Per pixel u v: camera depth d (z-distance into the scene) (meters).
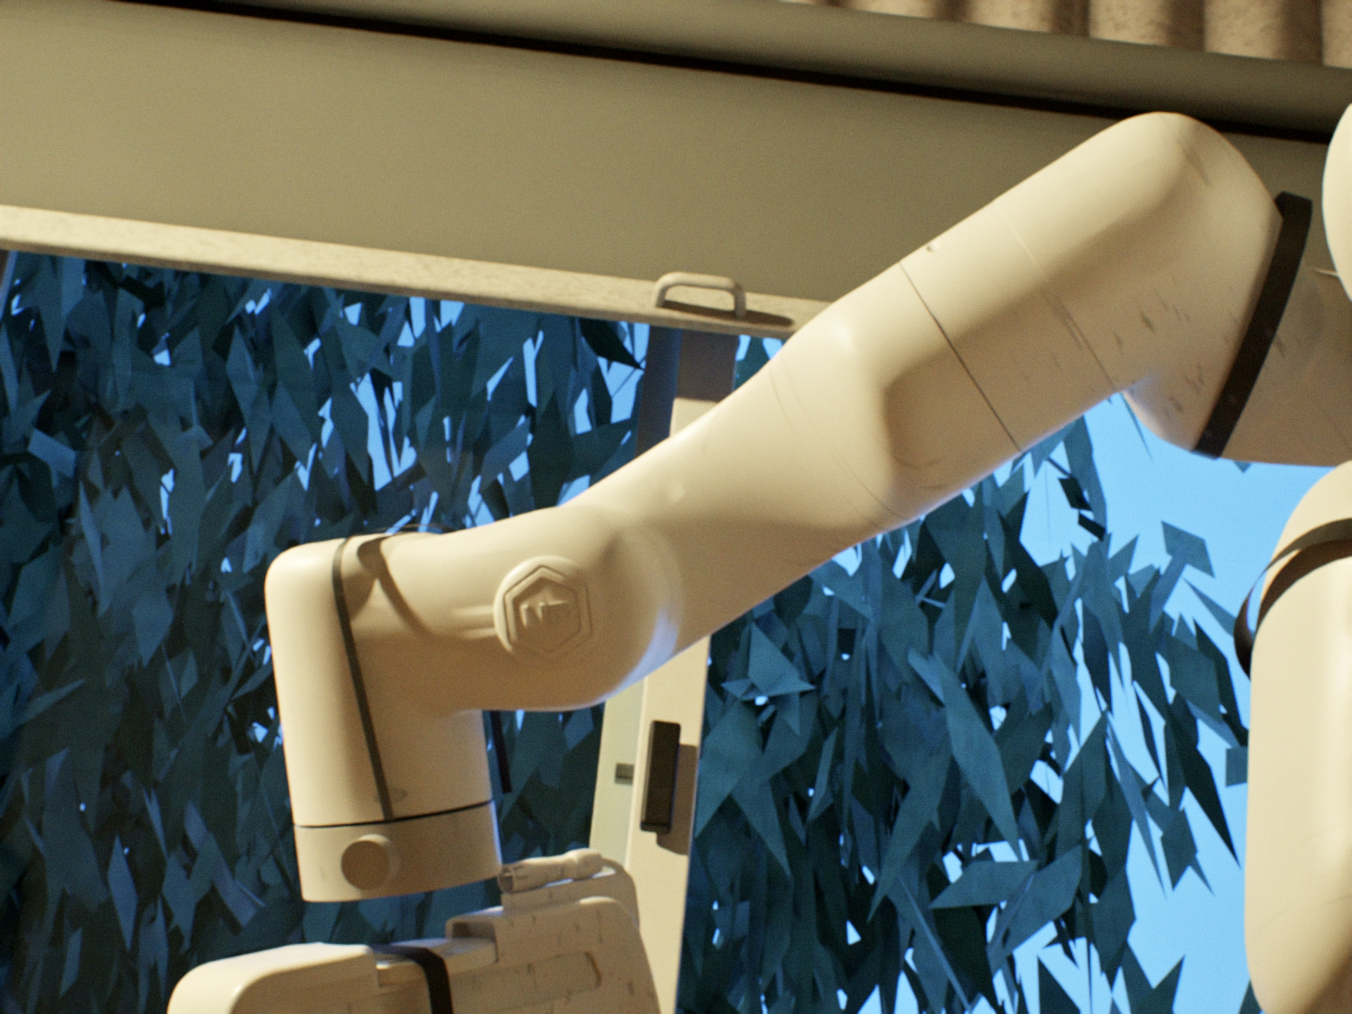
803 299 2.251
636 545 1.382
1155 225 1.349
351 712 1.388
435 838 1.391
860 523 1.438
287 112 2.305
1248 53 2.445
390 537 1.402
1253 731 1.181
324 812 1.396
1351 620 1.140
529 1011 1.434
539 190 2.285
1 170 2.258
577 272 2.249
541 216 2.272
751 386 1.453
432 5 2.332
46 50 2.319
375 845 1.373
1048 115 2.363
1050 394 1.367
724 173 2.306
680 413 2.269
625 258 2.258
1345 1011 1.099
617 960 1.458
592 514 1.387
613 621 1.360
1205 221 1.350
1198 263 1.353
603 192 2.288
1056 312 1.355
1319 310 1.419
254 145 2.287
